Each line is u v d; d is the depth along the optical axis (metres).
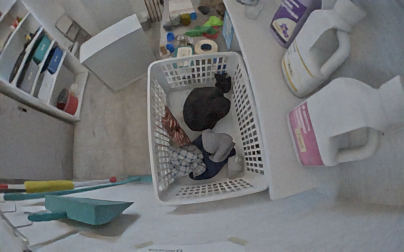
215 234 0.285
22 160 0.714
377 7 0.078
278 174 0.289
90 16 1.593
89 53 1.106
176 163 0.611
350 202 0.228
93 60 1.181
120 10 1.741
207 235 0.284
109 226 0.308
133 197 0.724
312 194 0.398
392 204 0.102
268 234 0.241
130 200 0.650
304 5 0.214
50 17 0.949
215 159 0.594
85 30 1.826
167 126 0.575
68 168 1.473
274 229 0.255
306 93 0.301
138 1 1.674
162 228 0.332
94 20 1.712
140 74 1.817
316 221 0.225
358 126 0.128
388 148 0.142
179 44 0.897
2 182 0.369
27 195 0.215
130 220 0.377
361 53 0.181
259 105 0.326
